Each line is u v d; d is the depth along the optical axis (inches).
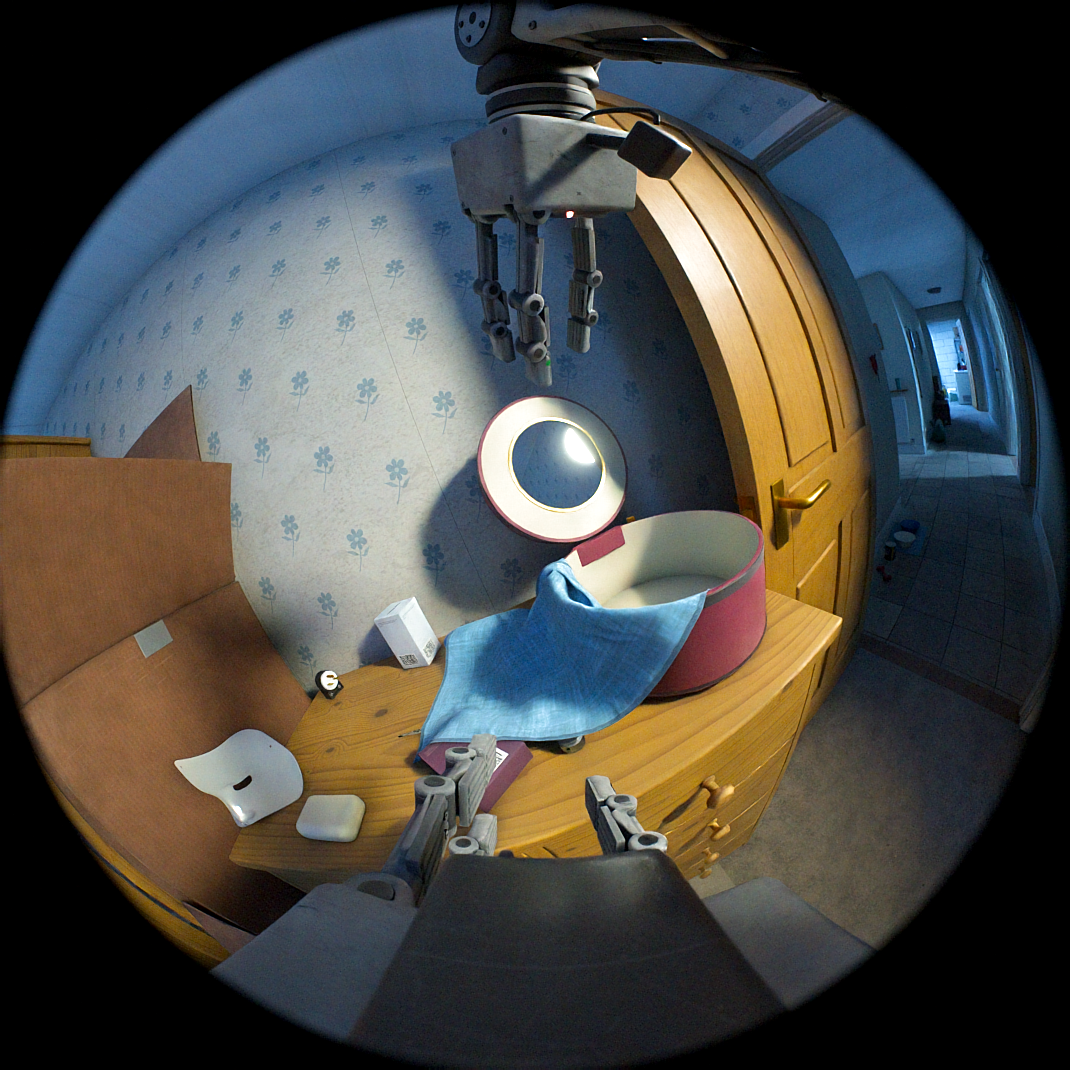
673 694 9.15
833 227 26.13
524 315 6.05
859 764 15.78
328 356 17.07
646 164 2.26
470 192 3.89
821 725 24.36
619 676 9.20
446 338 18.94
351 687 18.24
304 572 19.59
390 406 19.08
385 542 20.77
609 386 22.30
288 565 19.16
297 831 6.49
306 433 17.87
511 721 10.72
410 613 18.51
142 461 6.56
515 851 5.99
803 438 14.64
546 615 14.08
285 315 15.15
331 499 19.26
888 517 44.36
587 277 6.67
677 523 15.88
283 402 16.86
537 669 13.23
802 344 14.02
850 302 30.06
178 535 9.93
